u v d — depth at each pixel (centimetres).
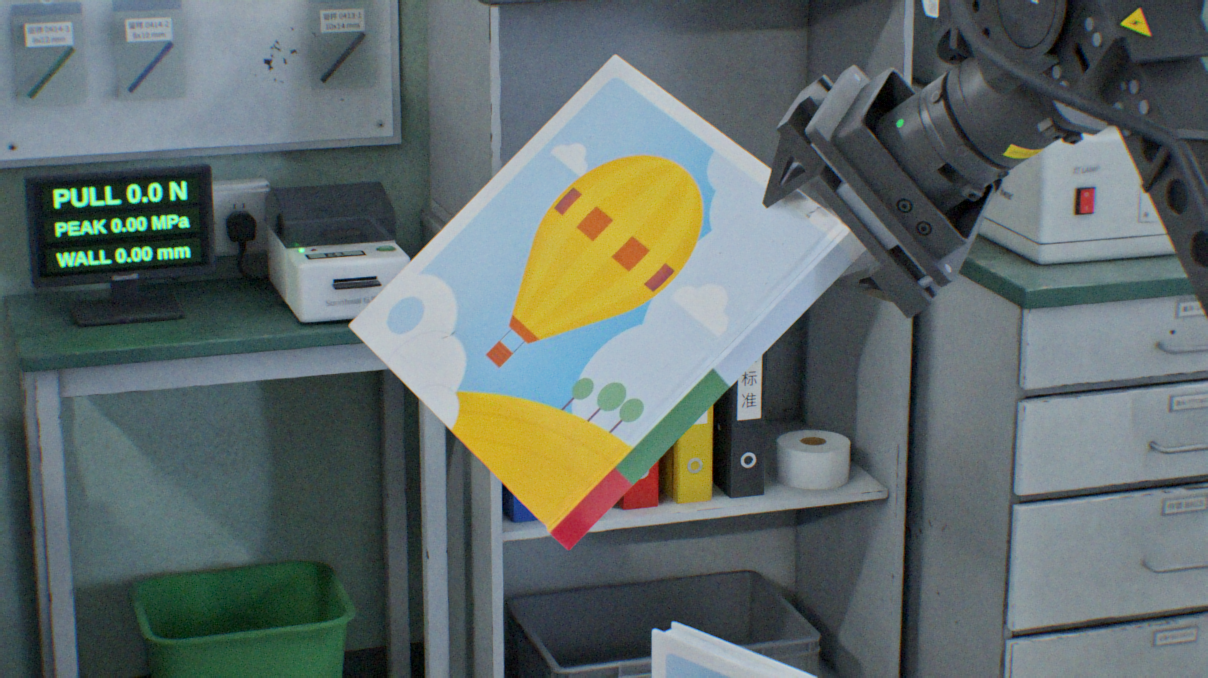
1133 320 305.5
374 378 343.3
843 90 118.5
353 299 309.2
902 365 326.4
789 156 120.0
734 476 328.9
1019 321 302.6
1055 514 309.9
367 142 331.3
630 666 331.8
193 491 339.7
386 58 328.7
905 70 315.7
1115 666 319.3
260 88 324.6
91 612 340.1
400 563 347.8
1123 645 318.8
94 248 310.1
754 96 345.7
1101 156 304.0
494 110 300.2
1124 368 307.1
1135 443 310.7
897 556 334.3
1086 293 298.3
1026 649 314.3
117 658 343.1
